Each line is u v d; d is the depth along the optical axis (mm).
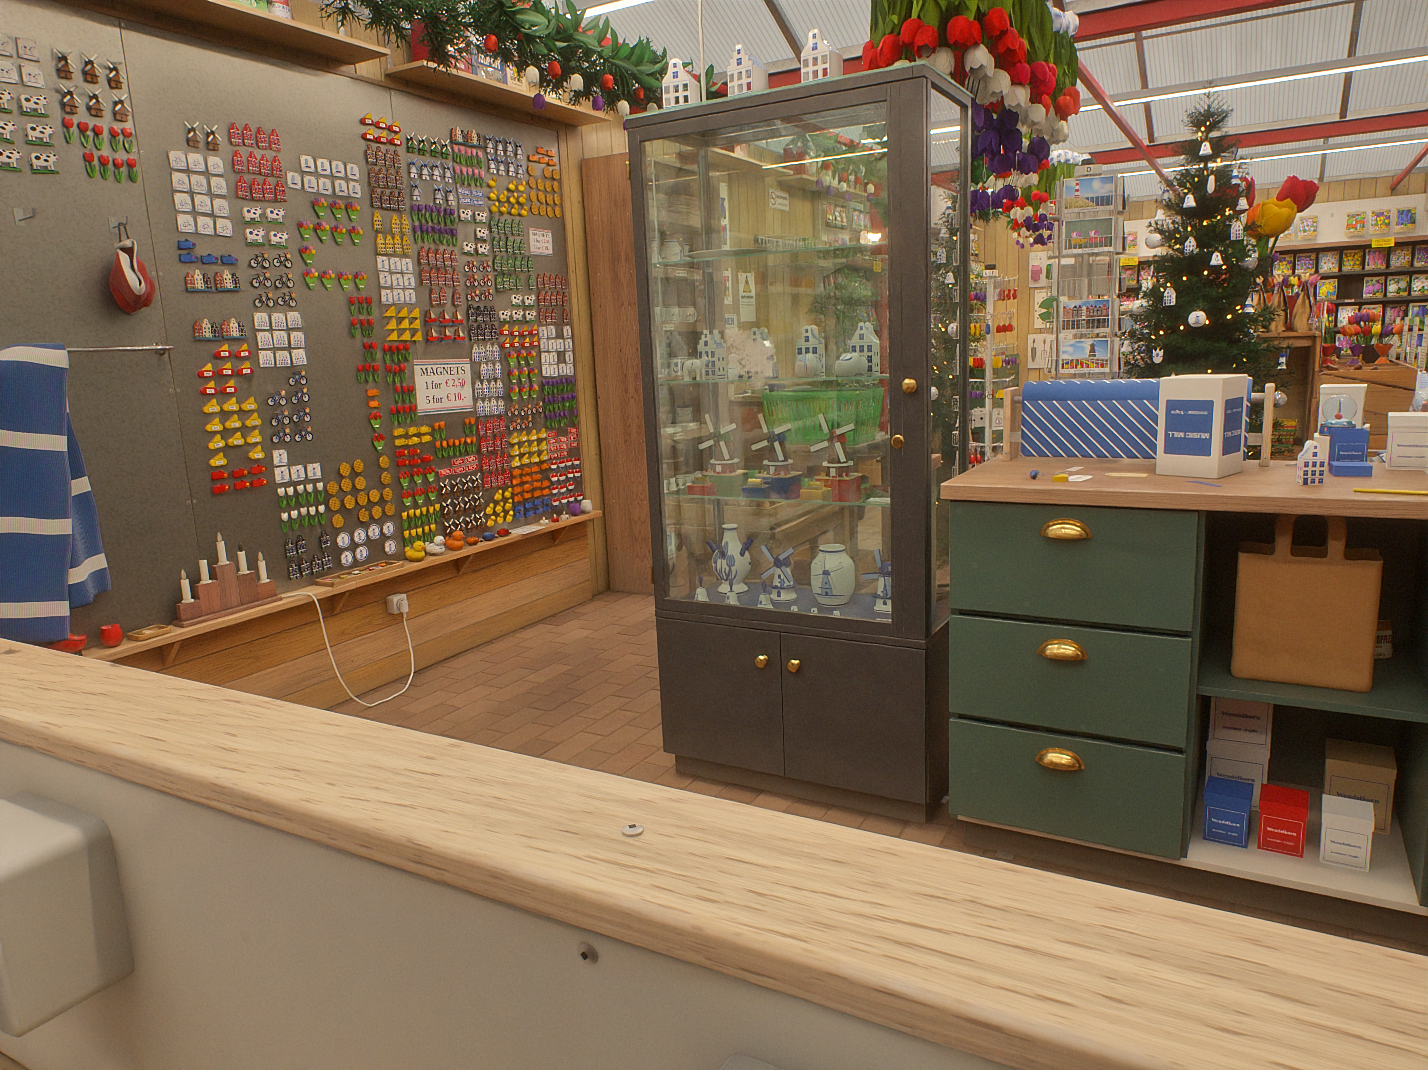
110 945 353
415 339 3701
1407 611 2168
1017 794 2181
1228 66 5853
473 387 4002
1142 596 1968
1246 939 199
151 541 2876
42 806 364
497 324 4105
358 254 3464
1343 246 8839
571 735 3112
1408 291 8666
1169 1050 170
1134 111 6373
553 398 4454
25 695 383
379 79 3521
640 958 232
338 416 3429
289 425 3260
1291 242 9028
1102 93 4613
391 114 3556
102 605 2765
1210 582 2278
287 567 3284
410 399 3708
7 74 2479
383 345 3578
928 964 196
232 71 3012
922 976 192
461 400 3943
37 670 415
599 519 4846
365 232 3485
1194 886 2095
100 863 348
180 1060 357
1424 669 1953
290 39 3103
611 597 4800
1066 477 2066
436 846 254
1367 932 1945
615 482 4795
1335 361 5491
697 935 214
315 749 318
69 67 2610
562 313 4475
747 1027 220
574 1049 250
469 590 4039
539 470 4397
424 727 3232
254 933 316
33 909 330
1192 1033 174
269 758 312
